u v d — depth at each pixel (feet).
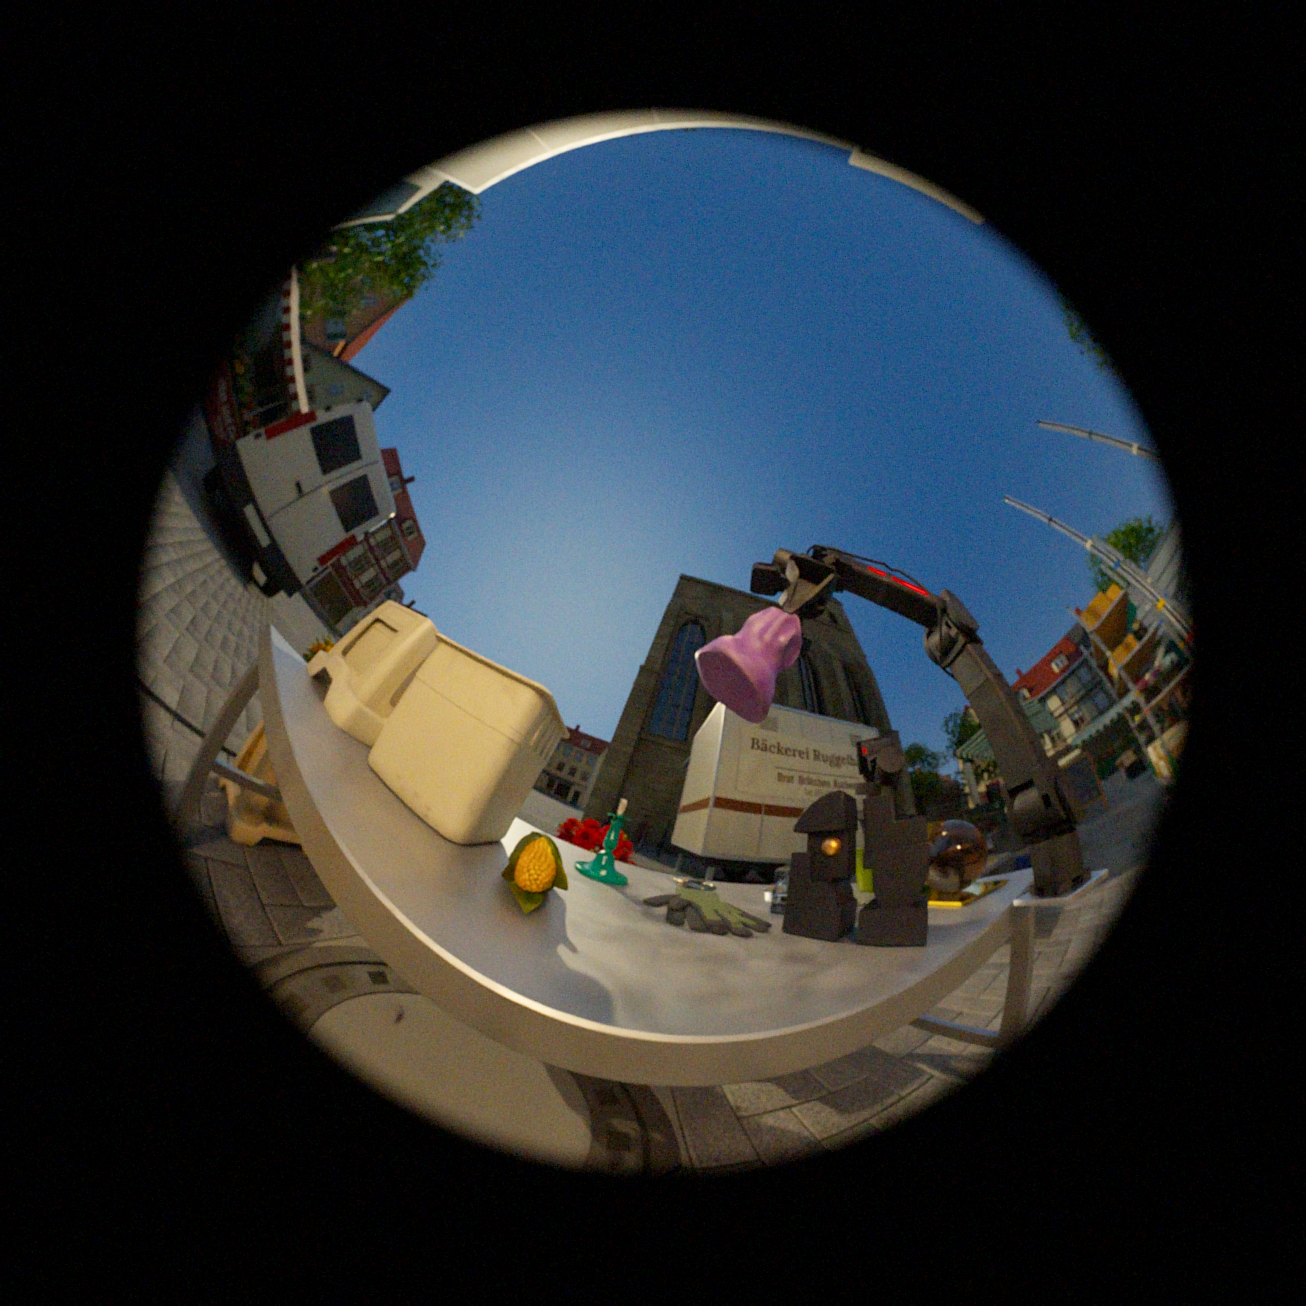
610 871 0.954
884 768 1.045
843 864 0.544
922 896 0.276
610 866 0.985
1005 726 0.314
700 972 0.252
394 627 0.971
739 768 8.583
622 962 0.259
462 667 0.888
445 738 0.689
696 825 8.168
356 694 0.623
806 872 0.602
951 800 21.355
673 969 0.259
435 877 0.260
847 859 0.547
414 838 0.344
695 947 0.377
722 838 6.698
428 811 0.502
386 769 0.510
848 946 0.269
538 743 0.999
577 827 2.284
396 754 0.564
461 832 0.522
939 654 0.700
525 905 0.352
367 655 0.849
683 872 9.401
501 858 0.614
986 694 0.430
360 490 4.130
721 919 0.566
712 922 0.531
